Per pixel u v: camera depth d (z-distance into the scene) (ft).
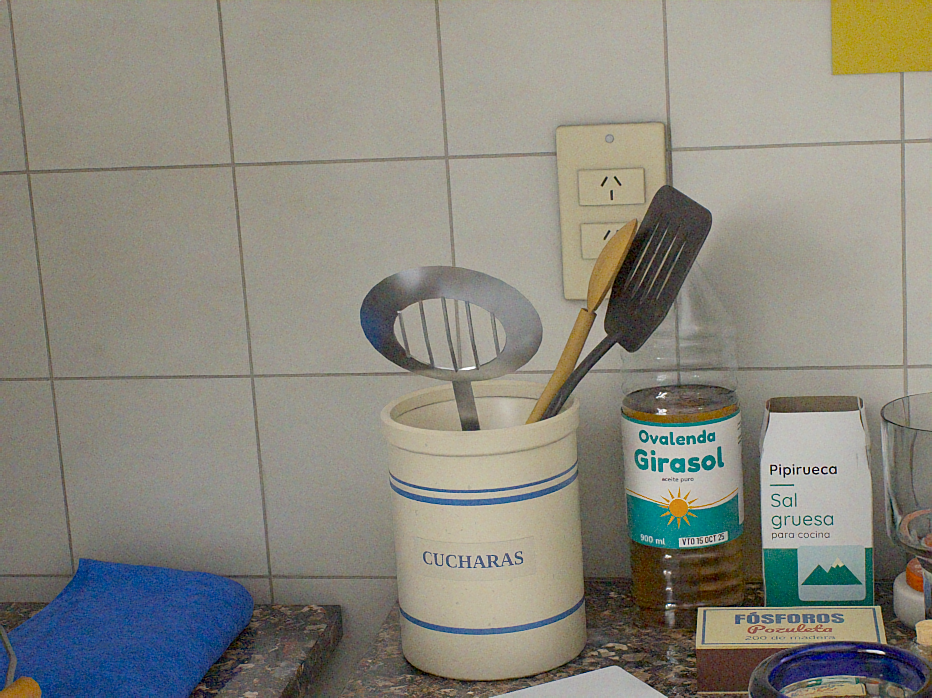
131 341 4.765
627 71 4.400
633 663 4.199
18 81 4.661
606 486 4.636
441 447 4.035
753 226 4.431
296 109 4.556
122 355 4.778
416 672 4.225
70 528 4.913
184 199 4.657
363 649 4.847
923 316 4.410
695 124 4.400
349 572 4.806
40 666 4.291
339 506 4.769
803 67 4.329
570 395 4.242
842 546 4.286
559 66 4.424
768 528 4.304
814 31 4.307
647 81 4.397
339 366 4.685
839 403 4.356
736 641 4.019
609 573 4.686
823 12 4.294
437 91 4.487
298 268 4.646
